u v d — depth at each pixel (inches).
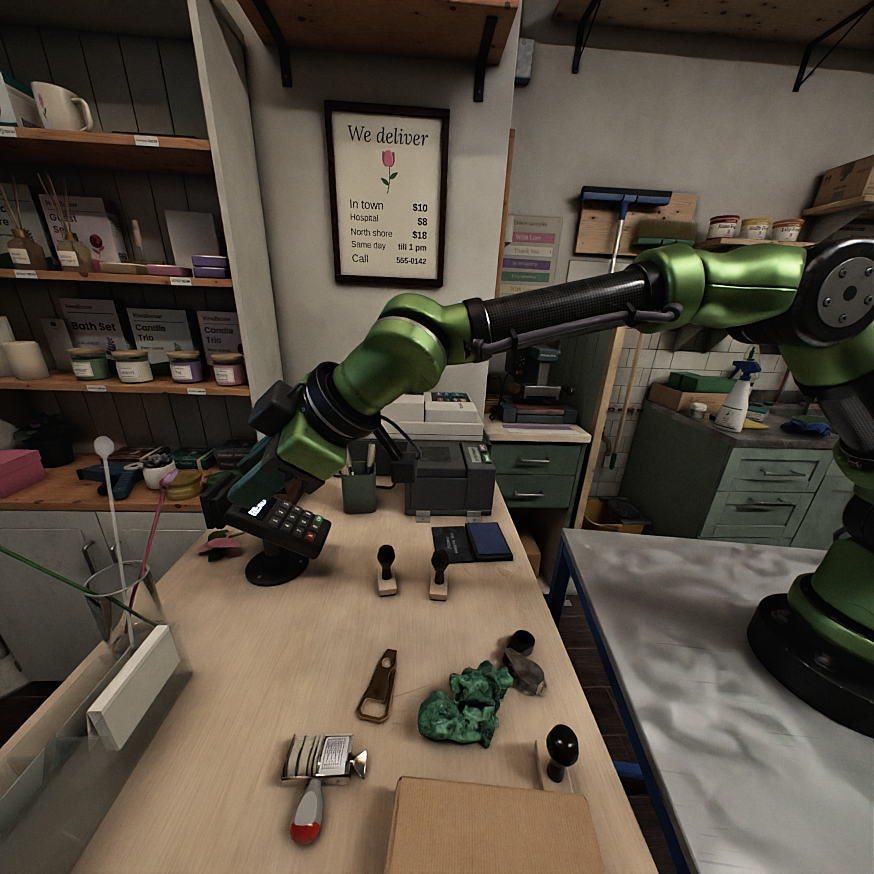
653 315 9.85
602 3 51.64
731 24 54.33
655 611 20.83
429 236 42.58
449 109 37.91
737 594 22.38
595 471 85.27
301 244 42.62
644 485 78.00
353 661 17.97
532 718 15.83
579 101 59.11
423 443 33.63
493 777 13.79
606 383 52.40
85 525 39.71
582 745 14.93
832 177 62.33
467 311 9.97
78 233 38.67
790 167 63.96
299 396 11.20
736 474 58.56
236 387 40.61
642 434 79.08
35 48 34.54
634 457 81.83
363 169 39.83
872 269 9.67
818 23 53.44
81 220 38.26
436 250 43.17
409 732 15.11
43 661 46.93
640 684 16.70
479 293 45.55
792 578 23.97
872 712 14.65
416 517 30.10
